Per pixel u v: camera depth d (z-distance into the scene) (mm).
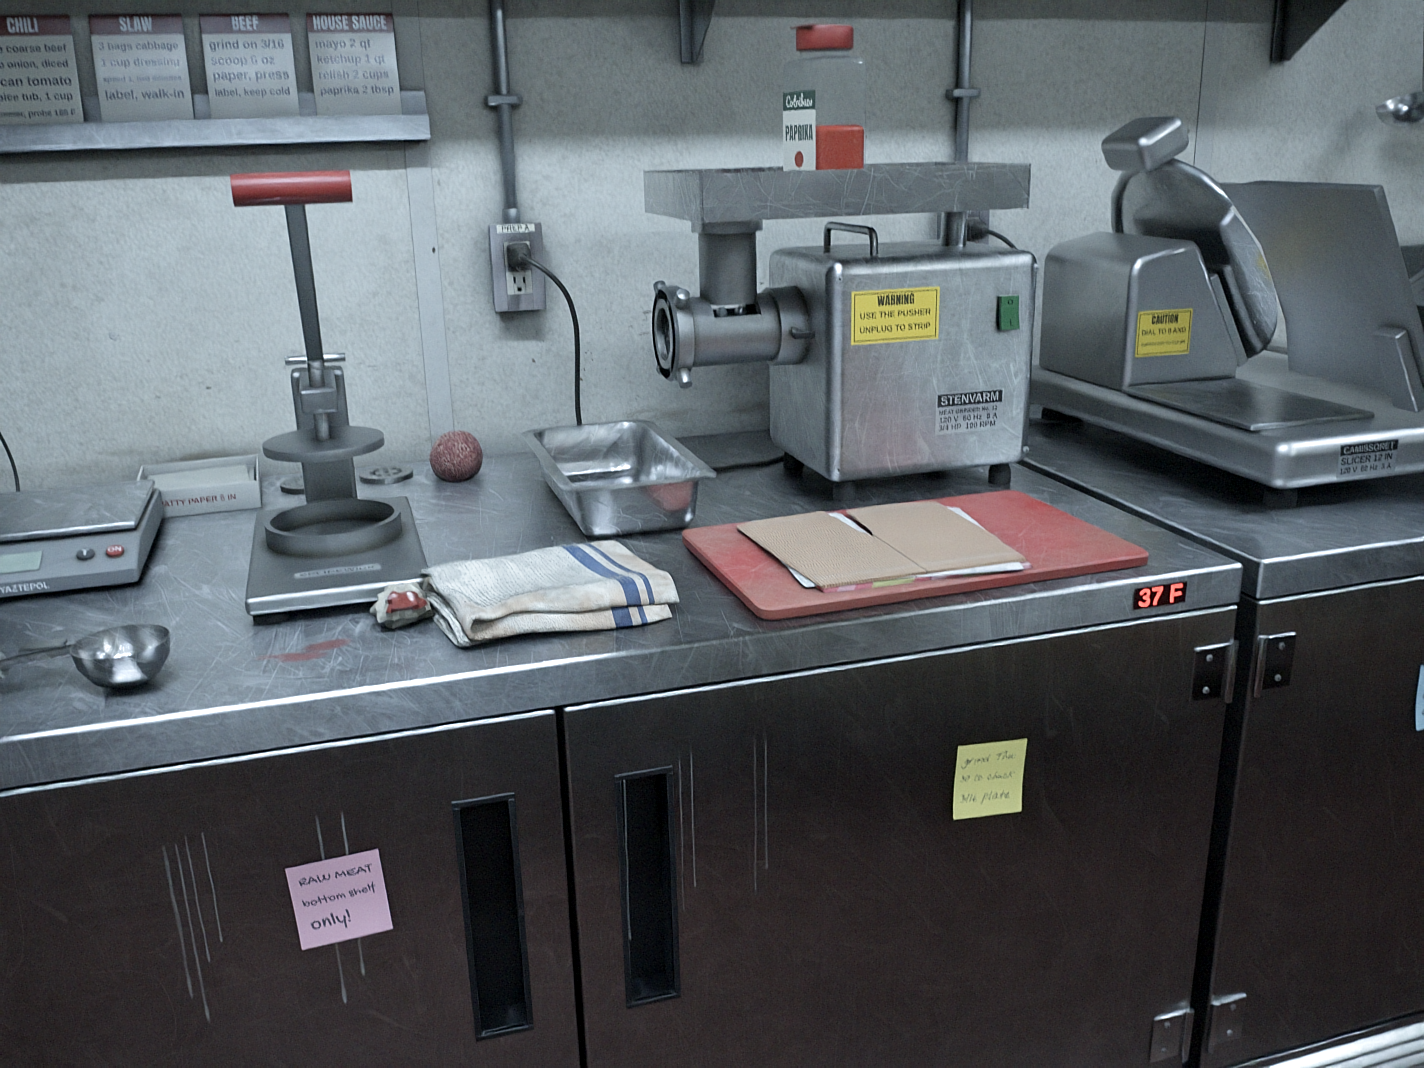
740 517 1433
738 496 1517
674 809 1122
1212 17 1889
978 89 1791
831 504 1474
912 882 1228
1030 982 1315
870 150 1791
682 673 1085
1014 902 1275
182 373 1603
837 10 1719
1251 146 1976
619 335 1760
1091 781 1259
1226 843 1349
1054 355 1793
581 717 1068
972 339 1455
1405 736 1378
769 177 1319
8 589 1210
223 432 1639
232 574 1283
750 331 1444
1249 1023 1439
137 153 1515
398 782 1035
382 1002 1091
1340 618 1297
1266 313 1616
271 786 1003
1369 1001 1493
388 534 1272
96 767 957
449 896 1080
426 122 1570
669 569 1265
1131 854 1305
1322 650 1303
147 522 1339
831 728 1147
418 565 1202
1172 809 1304
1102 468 1601
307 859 1031
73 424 1581
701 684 1101
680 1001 1186
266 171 1564
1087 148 1892
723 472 1627
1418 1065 1562
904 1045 1288
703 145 1718
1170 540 1314
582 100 1653
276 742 994
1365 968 1473
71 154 1494
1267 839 1359
